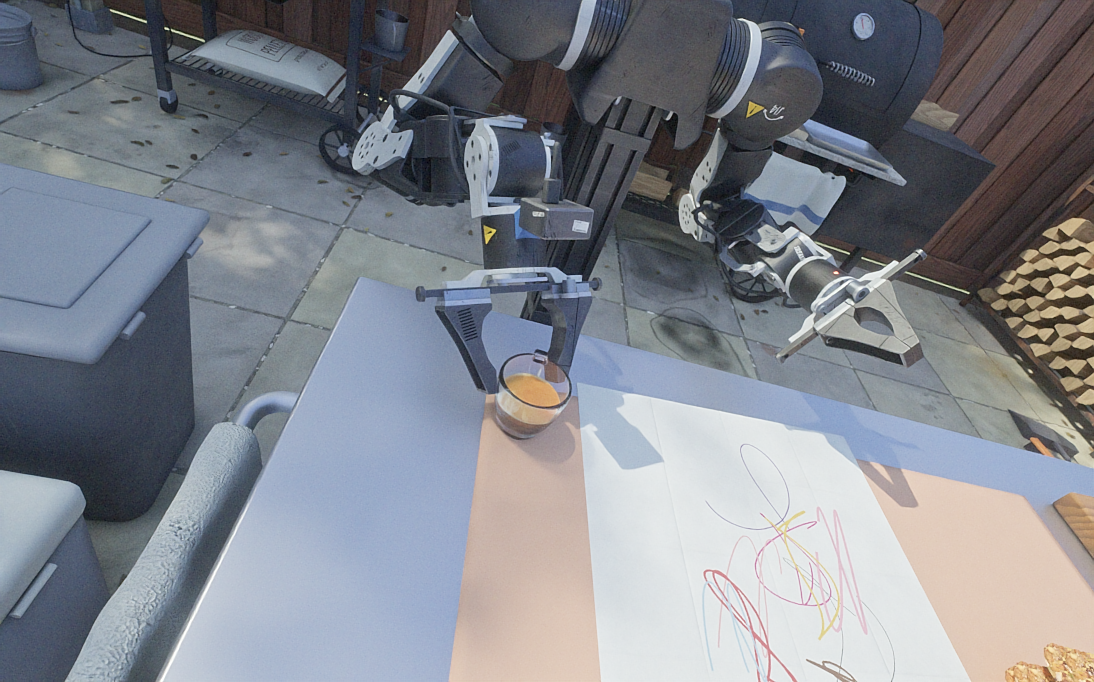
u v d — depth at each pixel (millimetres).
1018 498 686
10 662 747
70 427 905
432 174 518
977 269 3817
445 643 358
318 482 408
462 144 499
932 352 3003
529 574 409
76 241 879
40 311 778
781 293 687
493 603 386
